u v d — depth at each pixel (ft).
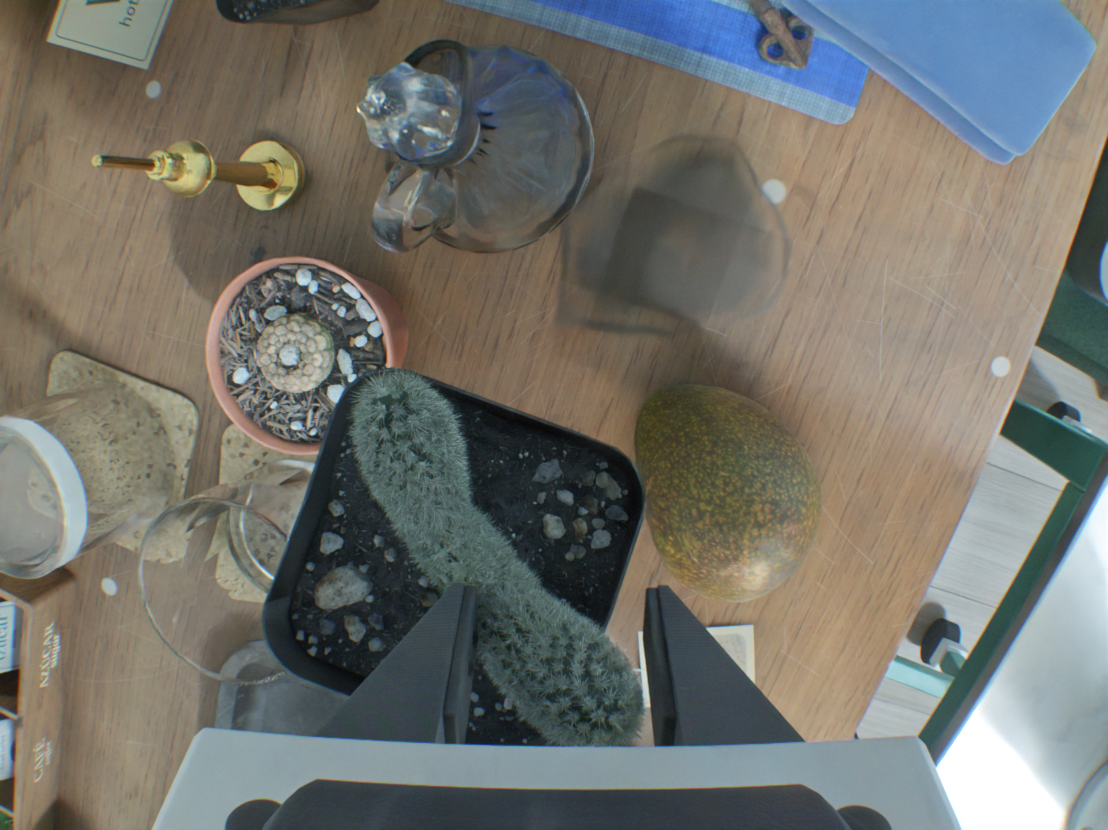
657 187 1.224
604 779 0.255
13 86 1.257
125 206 1.320
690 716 0.380
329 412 1.136
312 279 1.102
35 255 1.357
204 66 1.260
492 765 0.260
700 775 0.256
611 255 1.251
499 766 0.260
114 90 1.283
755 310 1.243
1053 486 3.685
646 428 1.166
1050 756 1.491
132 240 1.330
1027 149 1.072
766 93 1.176
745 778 0.255
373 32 1.223
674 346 1.269
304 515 0.549
